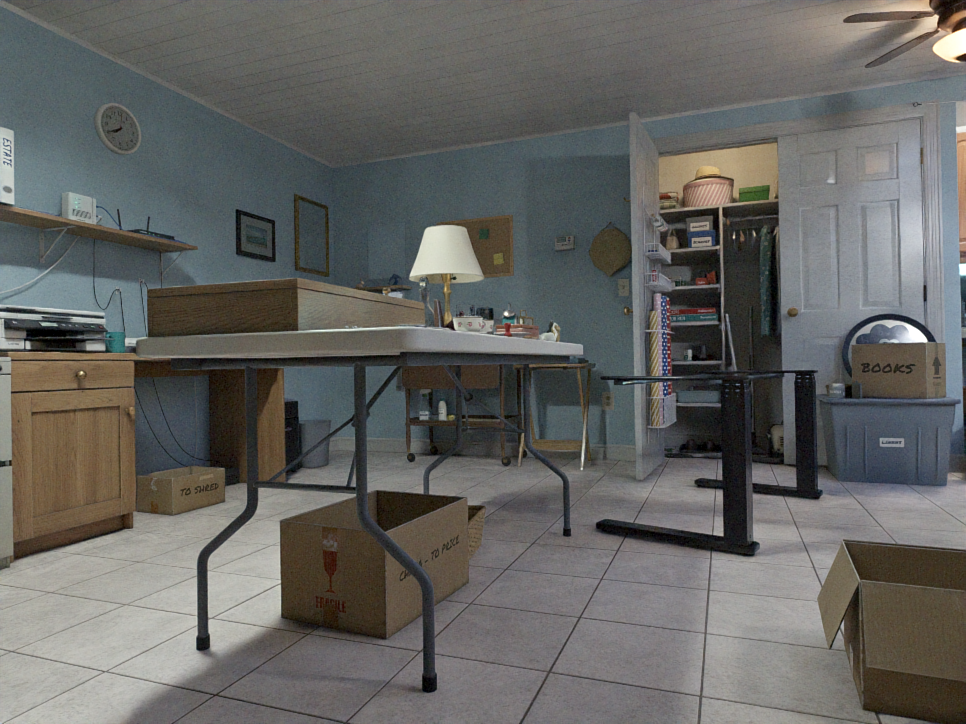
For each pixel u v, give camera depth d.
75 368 2.437
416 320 1.790
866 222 3.796
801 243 3.927
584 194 4.395
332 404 5.057
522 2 2.853
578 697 1.265
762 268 4.240
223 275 3.981
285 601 1.684
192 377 3.734
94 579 2.034
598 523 2.486
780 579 1.921
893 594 1.172
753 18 3.021
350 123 4.237
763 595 1.795
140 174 3.426
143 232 3.182
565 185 4.443
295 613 1.669
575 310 4.417
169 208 3.602
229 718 1.212
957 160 4.028
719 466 3.976
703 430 4.875
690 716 1.191
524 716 1.204
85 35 3.067
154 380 3.485
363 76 3.554
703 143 4.110
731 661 1.405
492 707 1.234
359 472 1.354
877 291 3.775
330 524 1.866
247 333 1.293
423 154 4.829
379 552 1.553
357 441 1.356
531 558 2.171
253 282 1.316
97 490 2.521
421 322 1.821
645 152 3.814
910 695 1.168
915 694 1.165
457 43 3.207
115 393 2.595
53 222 2.777
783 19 3.035
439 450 4.769
